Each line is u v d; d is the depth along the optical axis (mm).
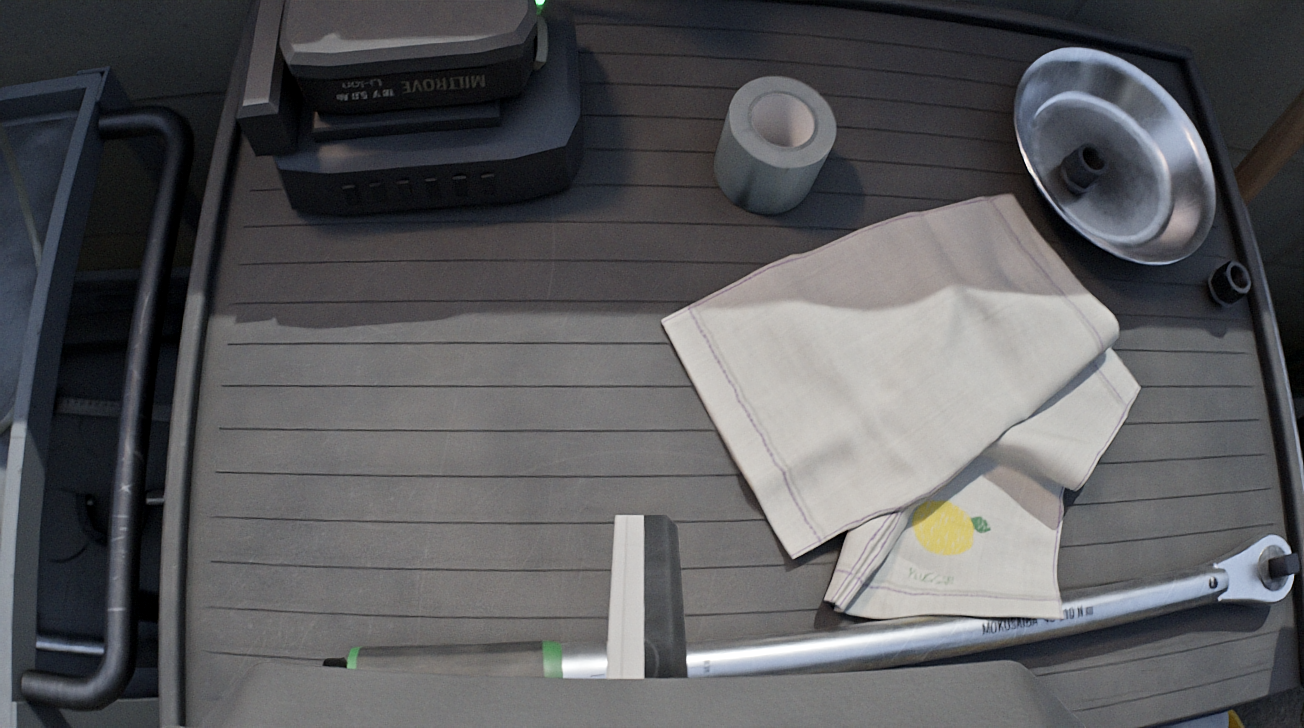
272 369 431
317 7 367
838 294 473
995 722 90
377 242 456
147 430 486
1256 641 445
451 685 97
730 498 438
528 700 95
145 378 488
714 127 498
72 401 823
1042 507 451
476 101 412
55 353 498
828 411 448
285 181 424
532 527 424
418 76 383
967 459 432
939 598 421
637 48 508
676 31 516
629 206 478
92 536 779
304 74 369
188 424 407
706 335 458
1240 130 745
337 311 443
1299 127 586
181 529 392
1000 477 454
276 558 403
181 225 879
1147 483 466
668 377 452
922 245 483
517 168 436
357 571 408
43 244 524
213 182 443
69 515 793
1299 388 1559
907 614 416
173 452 400
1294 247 996
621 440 441
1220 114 722
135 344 490
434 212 465
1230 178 527
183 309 848
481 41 370
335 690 94
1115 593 418
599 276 464
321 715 91
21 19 526
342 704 93
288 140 398
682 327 458
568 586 417
